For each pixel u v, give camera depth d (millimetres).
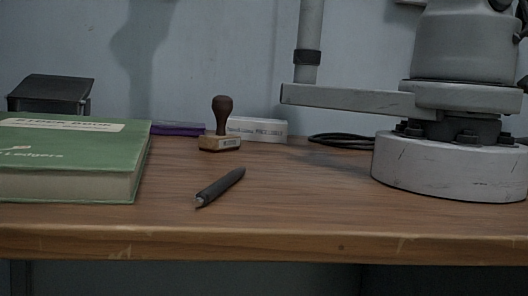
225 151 554
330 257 290
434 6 430
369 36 802
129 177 311
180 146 567
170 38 750
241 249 280
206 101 776
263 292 811
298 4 774
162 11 742
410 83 431
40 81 676
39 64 726
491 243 306
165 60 755
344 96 464
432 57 420
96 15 728
